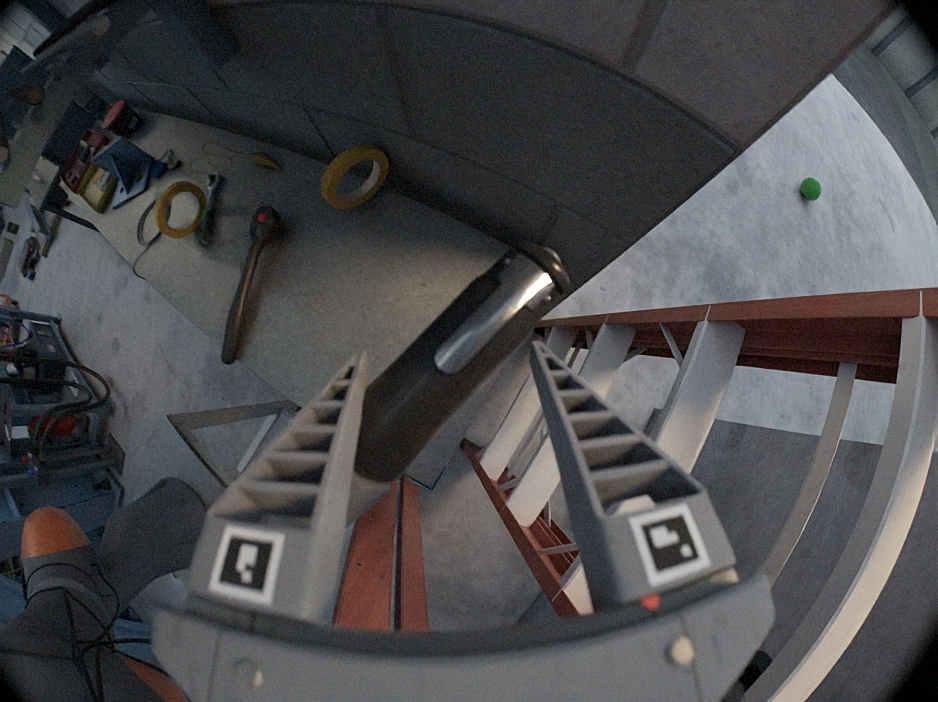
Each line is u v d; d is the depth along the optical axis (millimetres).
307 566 62
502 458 996
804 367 307
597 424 101
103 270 1517
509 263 121
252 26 231
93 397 1336
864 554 87
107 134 587
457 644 53
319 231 499
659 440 393
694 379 397
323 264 494
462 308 122
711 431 881
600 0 116
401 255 488
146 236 525
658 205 263
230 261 504
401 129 364
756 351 368
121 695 70
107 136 585
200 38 219
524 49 181
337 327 484
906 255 1223
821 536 336
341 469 92
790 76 83
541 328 1285
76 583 178
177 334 1431
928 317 88
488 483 850
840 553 270
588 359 712
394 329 480
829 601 94
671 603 54
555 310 1350
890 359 155
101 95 627
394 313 482
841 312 191
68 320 1516
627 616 54
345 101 345
